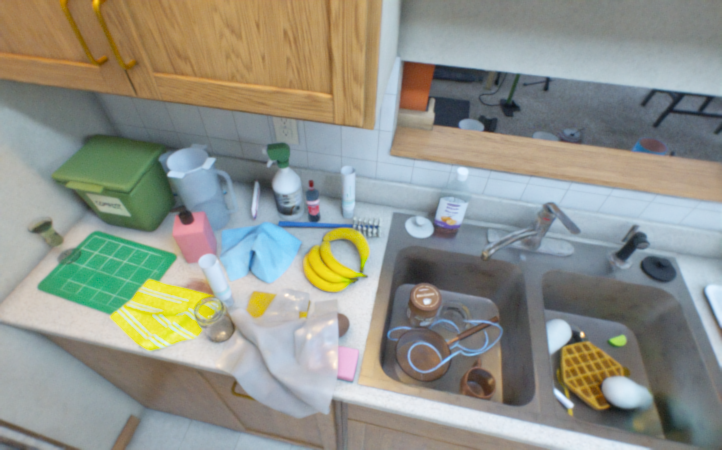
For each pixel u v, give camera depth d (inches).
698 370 35.77
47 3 24.14
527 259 42.86
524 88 139.24
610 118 127.16
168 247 43.37
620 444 30.89
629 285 41.29
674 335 39.40
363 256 41.02
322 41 22.28
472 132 43.82
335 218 46.68
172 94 27.09
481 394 40.18
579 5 28.74
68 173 38.84
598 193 40.64
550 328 42.63
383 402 32.75
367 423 40.27
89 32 24.72
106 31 22.97
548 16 29.70
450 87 138.92
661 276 41.16
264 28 22.42
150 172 40.94
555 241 44.03
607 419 39.02
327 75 23.82
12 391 41.26
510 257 43.01
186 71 25.76
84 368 50.77
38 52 27.16
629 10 28.32
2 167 36.37
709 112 130.49
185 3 22.29
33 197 39.88
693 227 41.23
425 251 44.23
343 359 33.95
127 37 24.42
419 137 43.03
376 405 32.78
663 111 130.47
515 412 32.26
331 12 20.67
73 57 26.85
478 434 34.52
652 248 44.20
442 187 44.56
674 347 39.09
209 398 46.63
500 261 42.82
